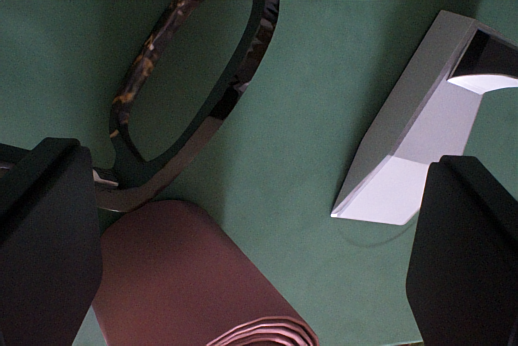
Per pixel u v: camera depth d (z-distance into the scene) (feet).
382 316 0.904
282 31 0.571
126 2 0.476
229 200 0.630
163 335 0.416
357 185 0.695
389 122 0.675
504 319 0.206
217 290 0.437
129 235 0.528
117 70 0.497
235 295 0.434
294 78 0.604
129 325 0.450
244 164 0.619
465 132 0.717
